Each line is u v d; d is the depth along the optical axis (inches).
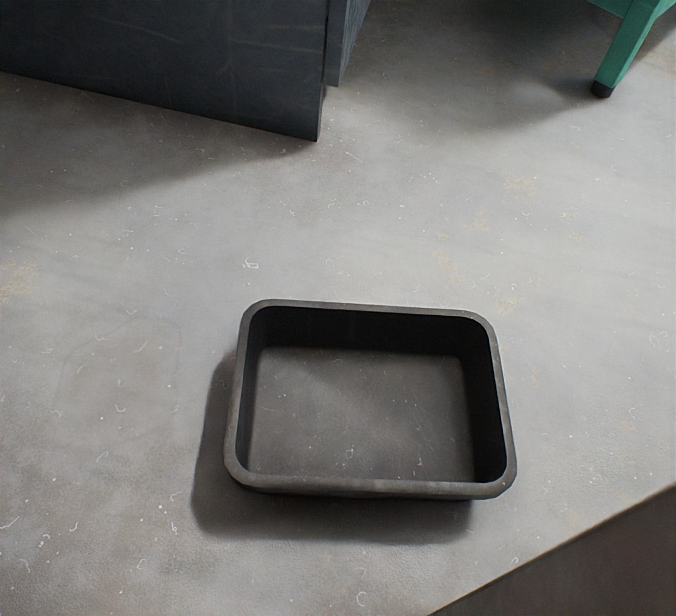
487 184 27.57
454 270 24.41
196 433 19.43
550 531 18.68
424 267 24.36
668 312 24.19
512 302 23.74
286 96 26.34
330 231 25.01
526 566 8.34
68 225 23.89
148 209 24.77
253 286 23.01
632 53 29.94
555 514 19.00
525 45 34.68
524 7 37.18
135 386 20.18
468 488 16.65
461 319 20.15
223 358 21.10
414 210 26.17
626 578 5.67
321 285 23.35
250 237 24.41
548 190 27.72
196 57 25.74
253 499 18.39
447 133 29.42
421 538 18.19
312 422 19.86
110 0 24.42
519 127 30.22
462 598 11.21
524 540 18.44
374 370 21.21
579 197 27.64
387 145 28.48
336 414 20.11
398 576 17.51
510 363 22.09
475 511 18.82
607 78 31.29
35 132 26.76
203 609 16.55
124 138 27.07
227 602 16.70
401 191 26.77
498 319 23.20
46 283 22.21
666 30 37.18
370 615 16.85
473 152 28.77
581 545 6.78
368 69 31.88
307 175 26.80
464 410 20.64
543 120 30.74
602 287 24.63
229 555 17.41
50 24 26.05
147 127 27.64
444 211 26.30
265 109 27.19
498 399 18.34
